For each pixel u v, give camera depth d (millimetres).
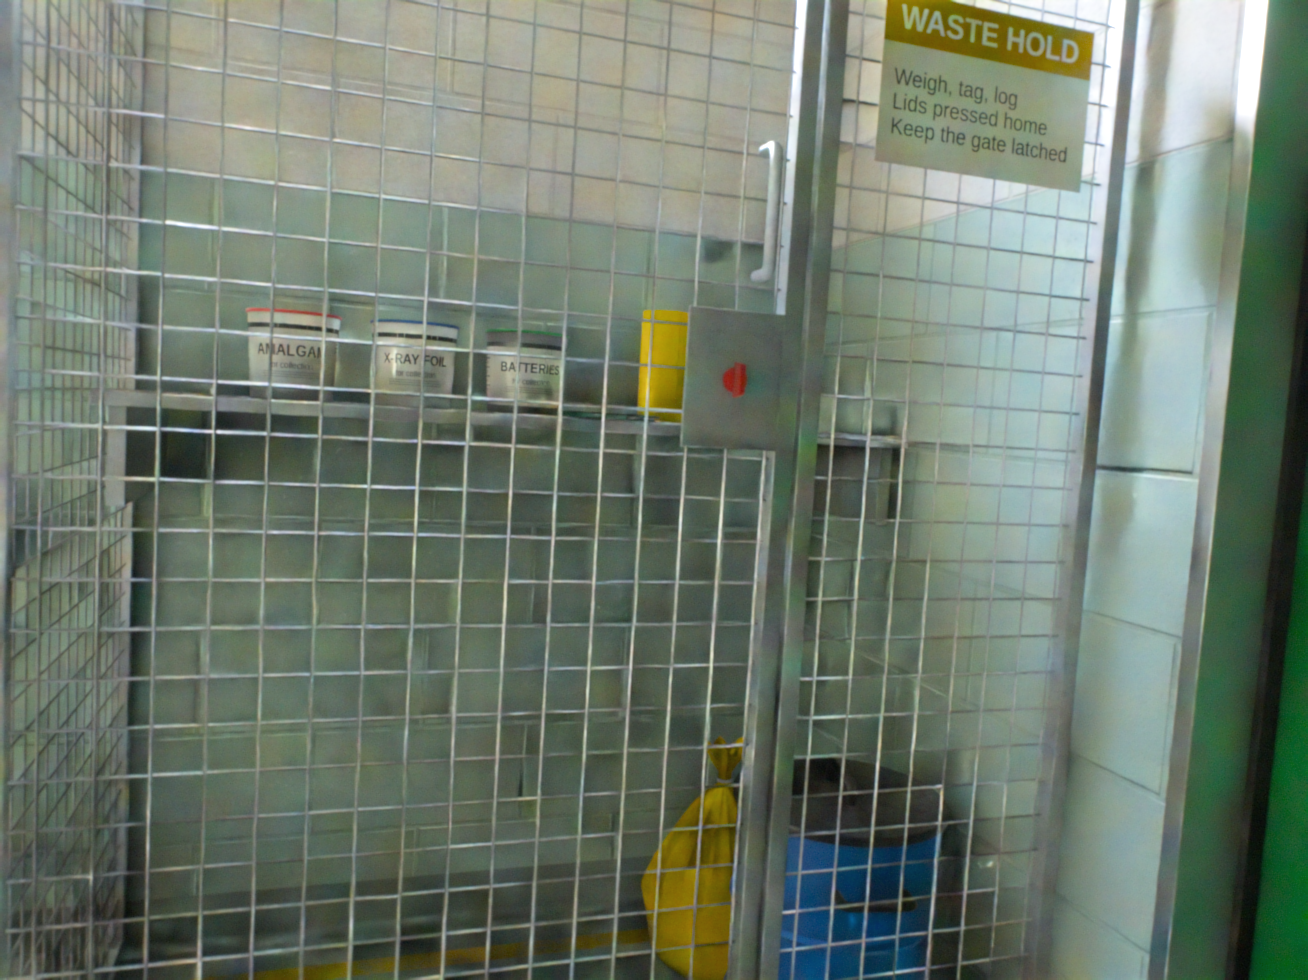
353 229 1810
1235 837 1218
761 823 1213
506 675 1976
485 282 1893
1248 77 1136
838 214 2074
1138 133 1301
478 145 1866
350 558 1861
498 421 1526
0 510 929
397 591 1894
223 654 1807
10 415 932
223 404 1402
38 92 1638
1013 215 1536
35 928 981
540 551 1975
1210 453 1167
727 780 1889
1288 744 1195
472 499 1923
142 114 948
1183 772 1188
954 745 1631
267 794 1853
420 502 1892
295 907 1886
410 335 1601
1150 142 1281
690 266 2019
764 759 1206
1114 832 1298
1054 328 1440
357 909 1923
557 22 1891
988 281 1589
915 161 1193
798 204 1154
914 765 1739
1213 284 1181
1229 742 1200
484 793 1984
